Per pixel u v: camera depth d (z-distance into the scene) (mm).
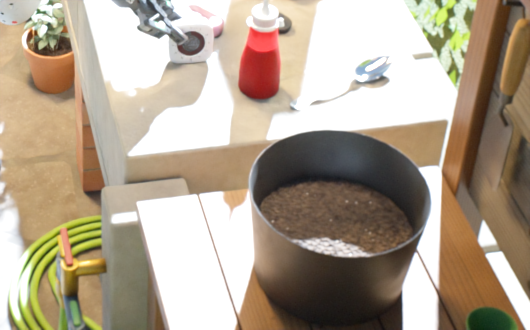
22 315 2880
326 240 1795
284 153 1862
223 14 2357
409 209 1824
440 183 1995
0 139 3354
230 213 1950
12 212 3140
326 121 2115
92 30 2328
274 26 2084
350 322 1765
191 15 2304
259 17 2081
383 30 2311
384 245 1789
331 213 1838
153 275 1872
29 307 2899
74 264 2103
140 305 2125
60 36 3508
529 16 1712
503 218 1857
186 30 2210
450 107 2747
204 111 2140
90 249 3038
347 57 2250
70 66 3444
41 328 2850
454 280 1836
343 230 1810
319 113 2132
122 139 2089
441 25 3744
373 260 1671
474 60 1853
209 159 2083
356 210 1844
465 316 1783
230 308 1801
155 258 1879
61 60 3398
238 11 2364
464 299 1808
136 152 2063
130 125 2115
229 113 2135
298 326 1774
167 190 2062
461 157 1936
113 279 2078
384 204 1852
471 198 1964
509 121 1778
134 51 2273
